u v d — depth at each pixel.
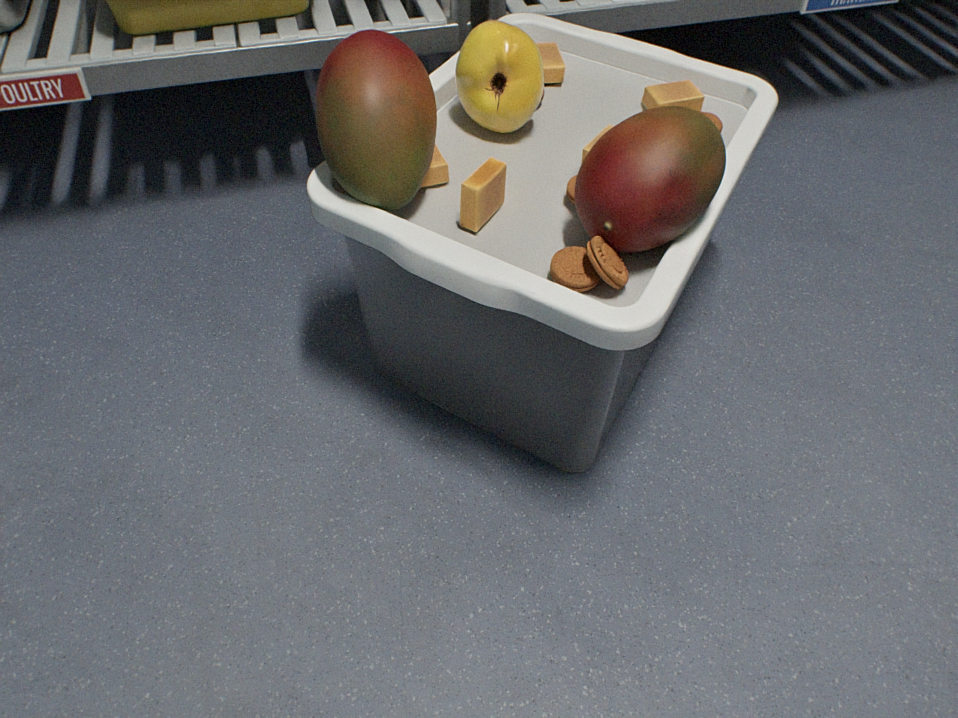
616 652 0.629
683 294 0.929
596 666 0.621
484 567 0.679
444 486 0.736
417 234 0.617
